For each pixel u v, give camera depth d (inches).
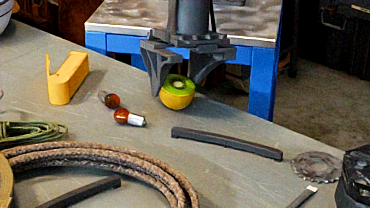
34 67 43.36
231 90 121.90
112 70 43.22
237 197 31.72
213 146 35.62
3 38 47.45
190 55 39.38
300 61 133.69
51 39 47.40
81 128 36.82
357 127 111.47
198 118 38.15
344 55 127.90
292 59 125.55
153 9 49.44
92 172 33.17
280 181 32.94
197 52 35.34
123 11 48.95
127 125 37.26
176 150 35.18
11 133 35.62
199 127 37.29
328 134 109.27
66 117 37.82
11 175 30.13
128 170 32.22
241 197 31.73
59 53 45.33
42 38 47.53
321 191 32.25
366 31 121.49
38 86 41.03
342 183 30.90
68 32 96.83
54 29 115.30
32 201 30.87
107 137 36.09
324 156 34.70
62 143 32.81
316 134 109.19
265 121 38.06
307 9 129.01
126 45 47.20
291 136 36.70
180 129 36.00
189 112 38.72
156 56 37.49
